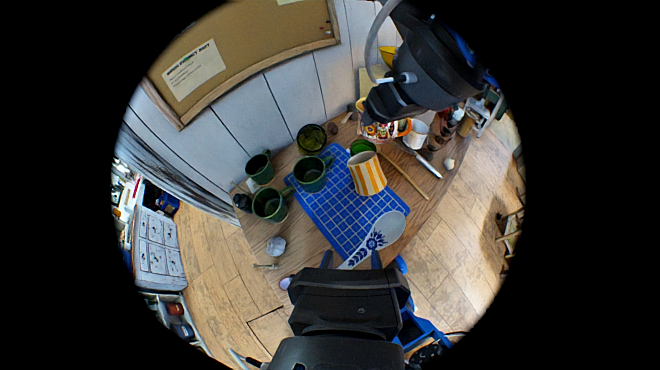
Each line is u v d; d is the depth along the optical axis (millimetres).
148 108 151
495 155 1136
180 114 233
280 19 198
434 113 532
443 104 94
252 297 1082
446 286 781
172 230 1522
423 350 155
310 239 396
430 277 879
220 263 1291
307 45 296
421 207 368
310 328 68
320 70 408
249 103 363
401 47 82
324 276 119
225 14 114
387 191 412
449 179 381
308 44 295
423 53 61
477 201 1015
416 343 200
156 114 181
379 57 470
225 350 729
